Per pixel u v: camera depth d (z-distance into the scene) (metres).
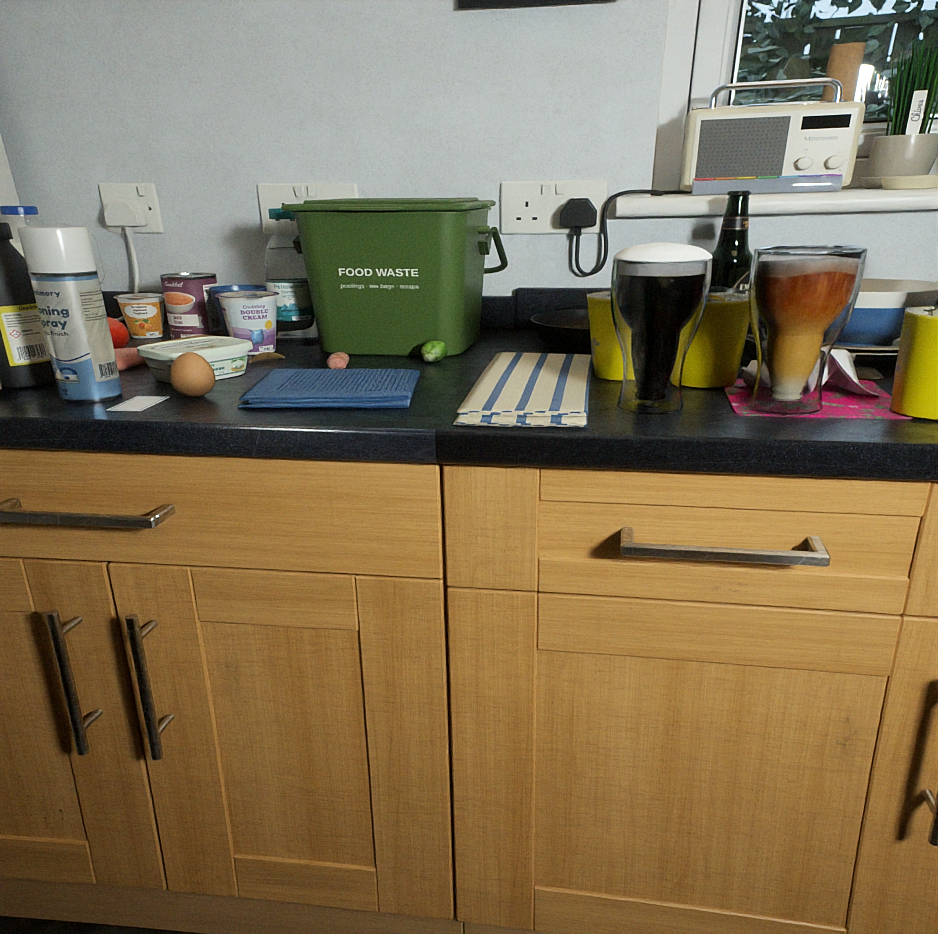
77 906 1.261
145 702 0.966
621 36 1.192
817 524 0.811
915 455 0.746
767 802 0.951
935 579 0.811
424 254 1.084
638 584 0.861
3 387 0.996
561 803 0.998
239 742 1.035
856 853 0.960
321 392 0.919
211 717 1.020
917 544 0.802
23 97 1.348
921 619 0.831
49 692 1.046
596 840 1.012
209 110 1.312
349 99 1.275
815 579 0.830
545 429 0.804
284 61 1.269
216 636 0.975
